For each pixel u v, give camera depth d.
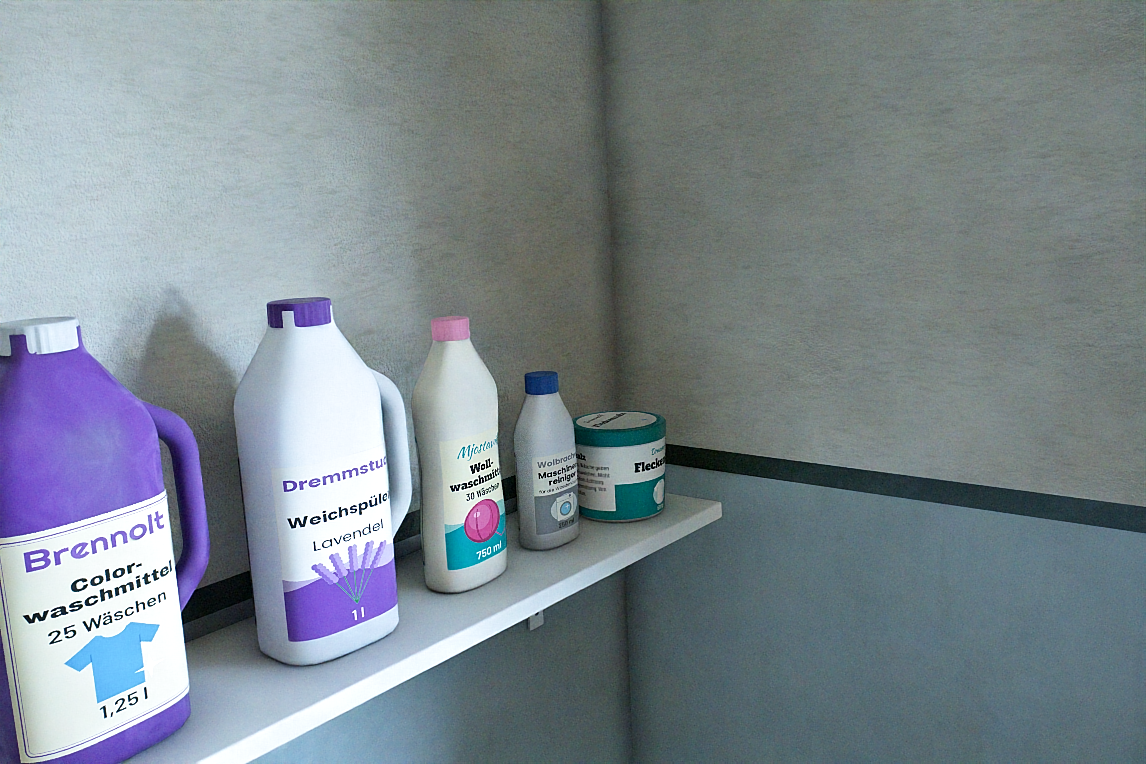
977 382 1.051
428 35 1.043
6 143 0.745
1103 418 0.985
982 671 1.098
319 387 0.802
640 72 1.231
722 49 1.161
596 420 1.164
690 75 1.191
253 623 0.914
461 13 1.075
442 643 0.860
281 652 0.824
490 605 0.927
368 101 0.991
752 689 1.280
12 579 0.635
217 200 0.877
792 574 1.219
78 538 0.657
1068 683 1.046
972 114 1.011
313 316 0.808
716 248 1.208
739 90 1.157
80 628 0.662
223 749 0.707
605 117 1.270
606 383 1.311
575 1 1.211
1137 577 0.990
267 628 0.831
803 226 1.137
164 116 0.835
